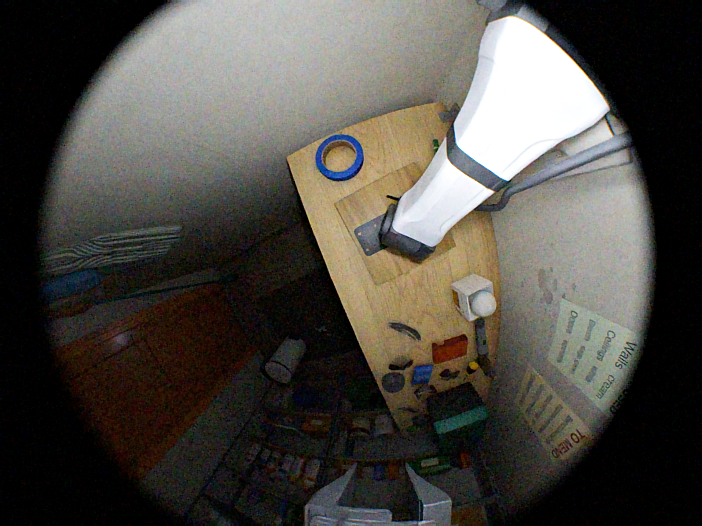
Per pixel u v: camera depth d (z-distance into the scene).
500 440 0.237
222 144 0.224
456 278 0.337
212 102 0.128
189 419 0.551
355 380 1.343
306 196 0.359
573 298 0.102
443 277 0.342
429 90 0.235
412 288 0.360
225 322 1.431
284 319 1.461
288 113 0.232
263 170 0.395
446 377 0.384
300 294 1.369
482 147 0.058
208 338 1.163
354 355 1.415
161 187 0.205
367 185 0.324
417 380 0.394
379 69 0.172
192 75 0.071
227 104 0.148
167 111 0.090
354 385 1.285
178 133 0.136
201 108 0.126
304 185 0.354
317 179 0.346
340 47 0.118
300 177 0.352
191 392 0.740
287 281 1.365
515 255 0.244
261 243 1.340
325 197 0.352
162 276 0.722
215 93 0.117
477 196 0.089
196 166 0.231
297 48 0.105
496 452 0.231
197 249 0.703
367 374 1.332
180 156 0.179
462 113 0.065
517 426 0.180
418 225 0.154
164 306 0.798
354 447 0.850
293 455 0.701
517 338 0.258
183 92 0.084
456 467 0.406
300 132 0.305
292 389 1.522
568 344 0.100
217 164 0.268
